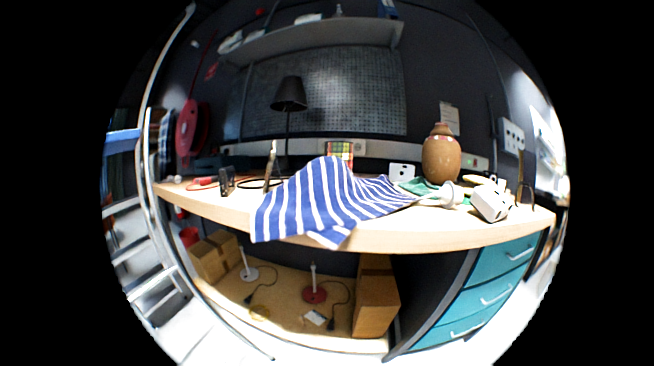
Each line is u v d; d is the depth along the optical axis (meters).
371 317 0.432
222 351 0.283
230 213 0.222
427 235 0.174
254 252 1.137
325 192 0.241
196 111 0.774
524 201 0.236
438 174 0.475
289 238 0.208
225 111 0.936
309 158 0.897
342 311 0.667
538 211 0.141
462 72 0.577
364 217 0.208
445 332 0.271
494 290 0.209
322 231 0.181
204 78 0.914
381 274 0.590
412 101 0.726
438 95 0.678
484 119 0.622
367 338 0.474
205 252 0.669
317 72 0.758
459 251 0.245
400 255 0.818
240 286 0.733
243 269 0.889
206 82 0.918
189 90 0.979
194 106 0.771
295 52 0.762
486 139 0.651
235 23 0.709
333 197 0.246
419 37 0.578
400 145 0.740
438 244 0.173
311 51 0.726
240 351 0.349
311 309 0.671
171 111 0.943
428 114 0.723
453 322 0.258
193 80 0.882
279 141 0.846
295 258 1.062
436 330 0.272
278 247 1.070
